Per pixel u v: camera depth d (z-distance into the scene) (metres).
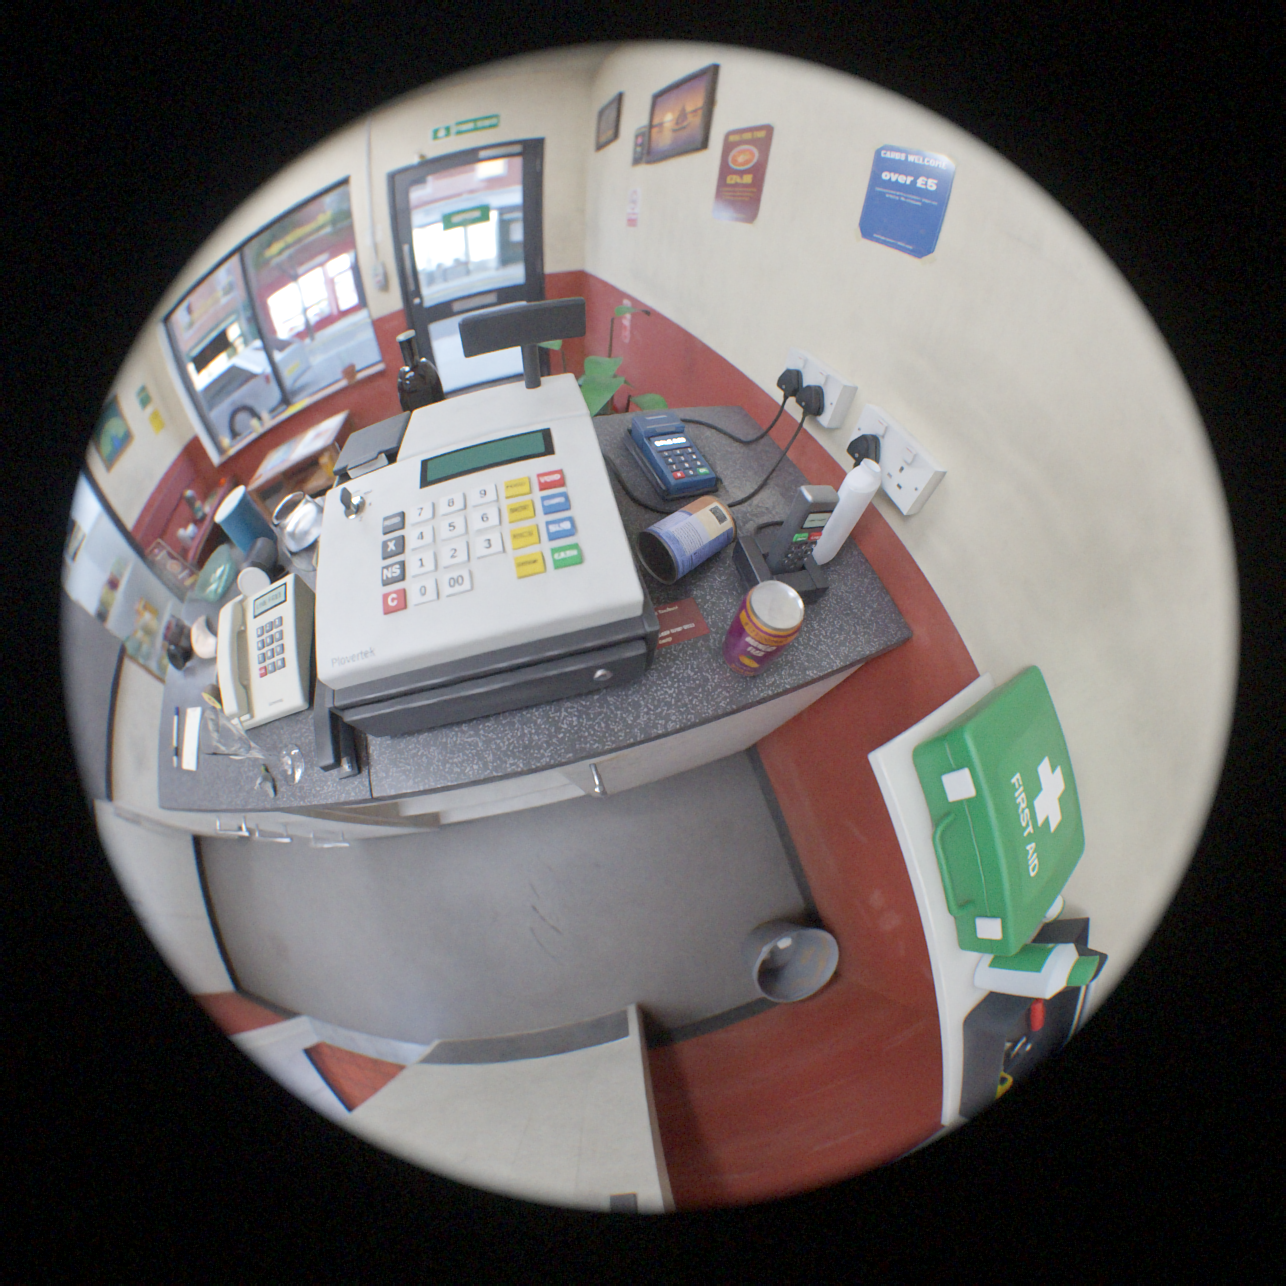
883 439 0.409
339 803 0.323
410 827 0.815
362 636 0.286
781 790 1.074
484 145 0.522
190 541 1.026
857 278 0.322
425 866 0.988
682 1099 0.354
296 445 1.480
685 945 0.943
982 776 0.210
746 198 0.376
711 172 0.383
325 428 1.535
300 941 0.642
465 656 0.324
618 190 0.770
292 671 0.353
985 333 0.201
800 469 0.659
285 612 0.367
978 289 0.169
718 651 0.457
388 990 0.665
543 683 0.350
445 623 0.303
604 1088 0.353
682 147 0.353
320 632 0.278
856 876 0.712
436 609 0.304
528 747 0.385
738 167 0.318
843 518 0.444
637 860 1.093
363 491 0.321
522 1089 0.341
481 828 1.093
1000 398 0.231
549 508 0.339
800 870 1.017
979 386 0.251
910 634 0.492
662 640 0.458
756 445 0.682
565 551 0.330
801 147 0.180
